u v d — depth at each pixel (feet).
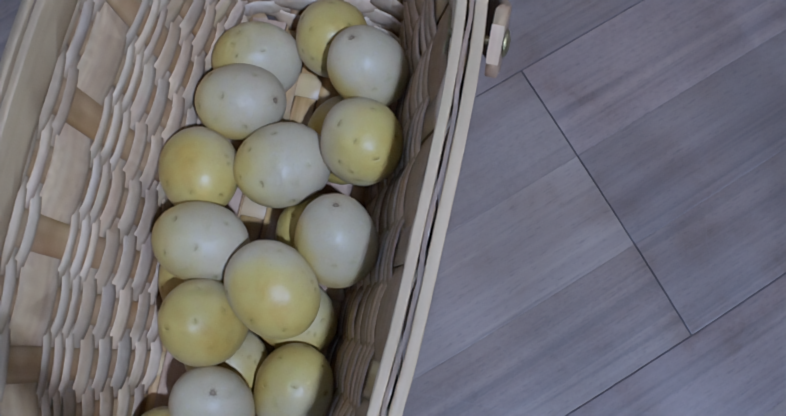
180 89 2.263
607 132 2.337
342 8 2.241
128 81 2.105
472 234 2.310
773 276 2.253
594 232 2.295
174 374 2.264
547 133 2.344
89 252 2.058
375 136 2.018
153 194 2.218
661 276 2.268
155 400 2.257
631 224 2.294
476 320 2.273
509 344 2.260
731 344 2.231
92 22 1.984
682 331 2.243
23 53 1.782
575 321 2.261
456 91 1.739
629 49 2.371
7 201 1.813
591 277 2.277
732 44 2.360
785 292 2.245
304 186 2.105
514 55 2.383
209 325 1.991
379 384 1.638
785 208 2.280
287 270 1.962
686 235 2.282
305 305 1.970
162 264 2.074
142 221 2.190
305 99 2.385
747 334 2.232
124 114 2.108
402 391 1.643
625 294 2.266
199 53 2.287
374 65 2.101
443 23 1.986
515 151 2.340
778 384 2.207
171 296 2.014
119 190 2.114
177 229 2.035
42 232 1.941
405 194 1.982
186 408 1.994
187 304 1.990
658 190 2.305
